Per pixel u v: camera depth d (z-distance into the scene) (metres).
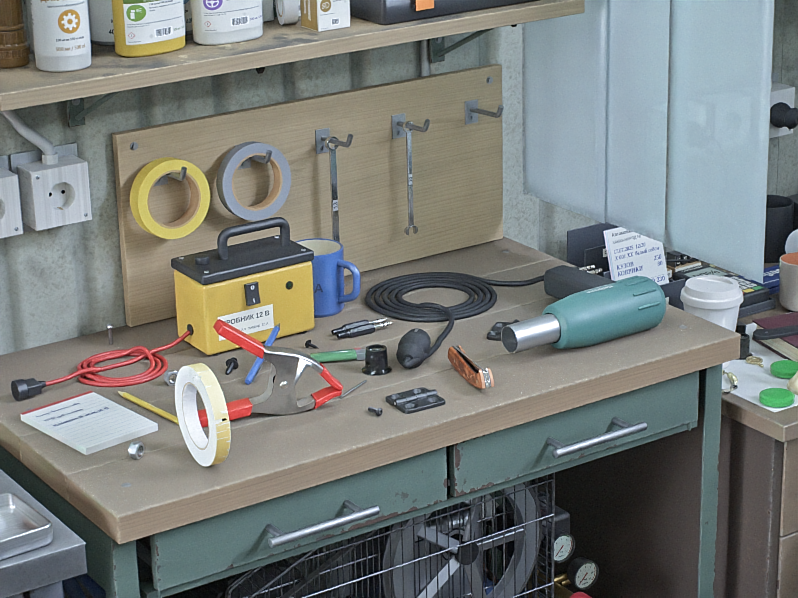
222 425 2.248
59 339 2.713
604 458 3.087
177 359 2.633
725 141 3.252
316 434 2.389
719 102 3.222
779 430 2.708
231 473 2.289
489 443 2.499
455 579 2.822
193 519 2.248
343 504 2.393
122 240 2.710
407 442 2.395
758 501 2.796
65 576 2.173
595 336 2.612
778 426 2.708
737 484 2.827
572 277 2.751
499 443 2.509
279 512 2.342
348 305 2.816
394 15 2.610
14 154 2.595
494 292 2.830
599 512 3.129
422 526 2.692
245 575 2.575
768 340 2.968
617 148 3.192
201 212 2.711
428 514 2.684
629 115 3.187
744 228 3.407
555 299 2.819
